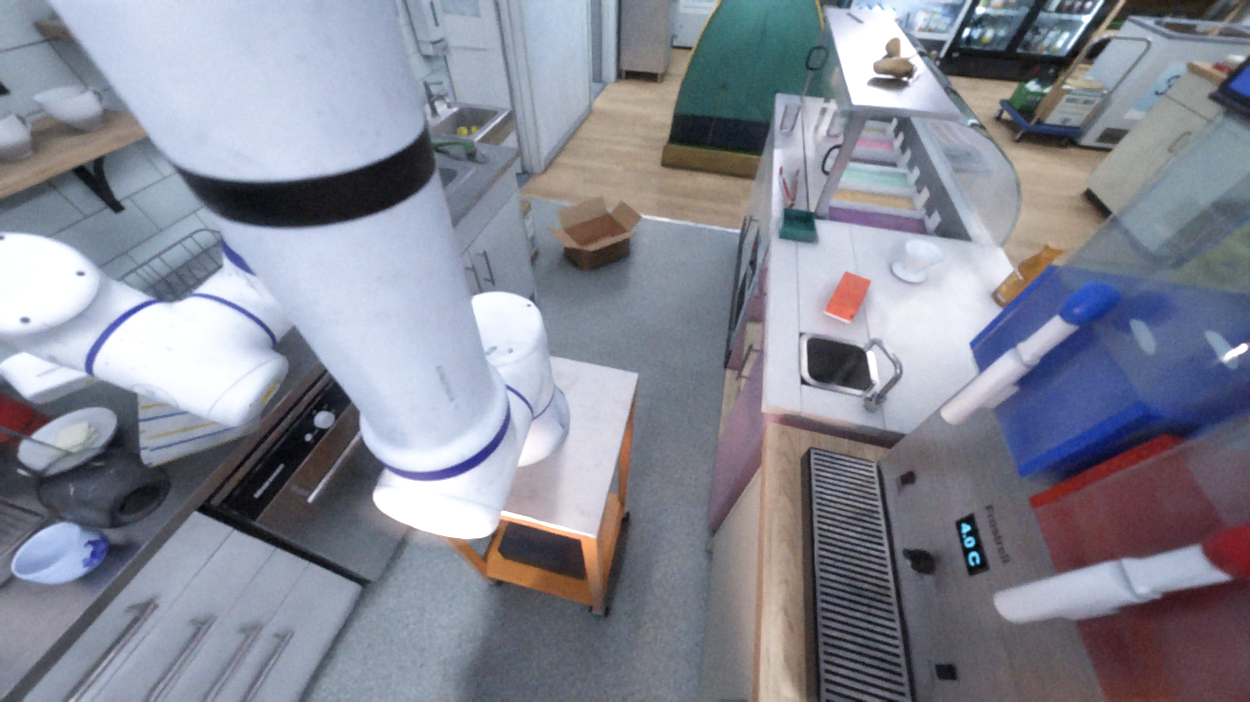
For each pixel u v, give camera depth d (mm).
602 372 913
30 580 611
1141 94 3509
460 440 425
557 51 3239
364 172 212
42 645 607
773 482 786
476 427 434
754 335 1679
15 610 634
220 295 487
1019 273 1045
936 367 961
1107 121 3693
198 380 448
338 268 239
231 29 154
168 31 150
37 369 499
